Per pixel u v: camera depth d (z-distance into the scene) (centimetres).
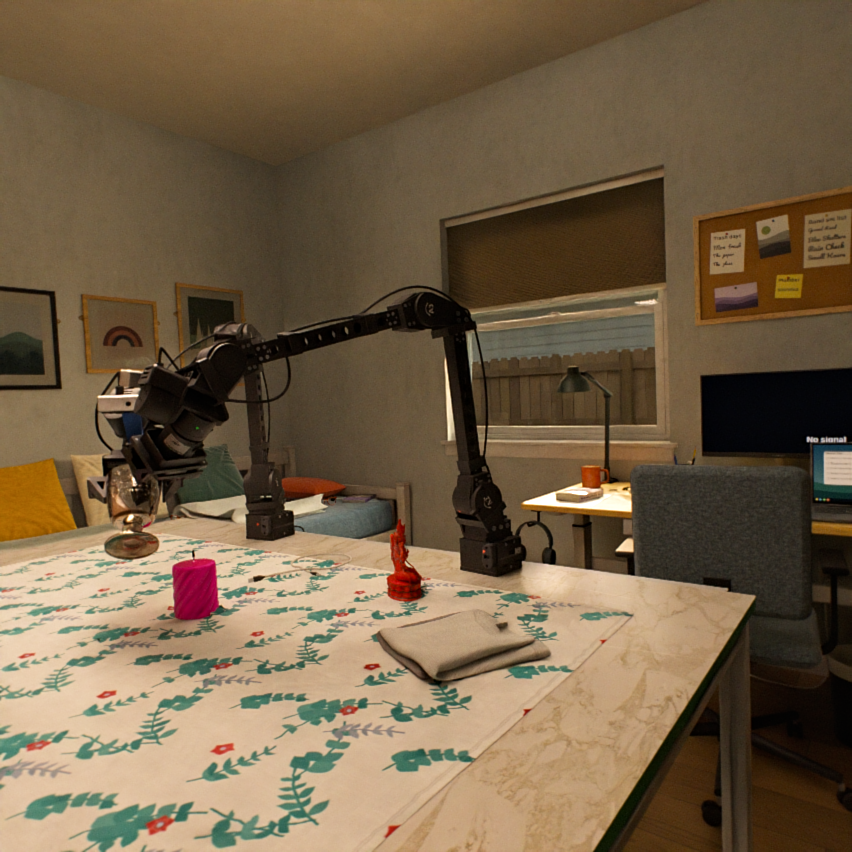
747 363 262.9
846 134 237.9
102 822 56.4
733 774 109.4
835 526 186.7
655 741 65.8
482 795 58.2
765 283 256.2
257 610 112.4
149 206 354.8
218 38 274.7
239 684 83.1
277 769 63.5
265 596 120.4
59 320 316.7
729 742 108.6
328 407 410.9
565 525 316.6
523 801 57.1
